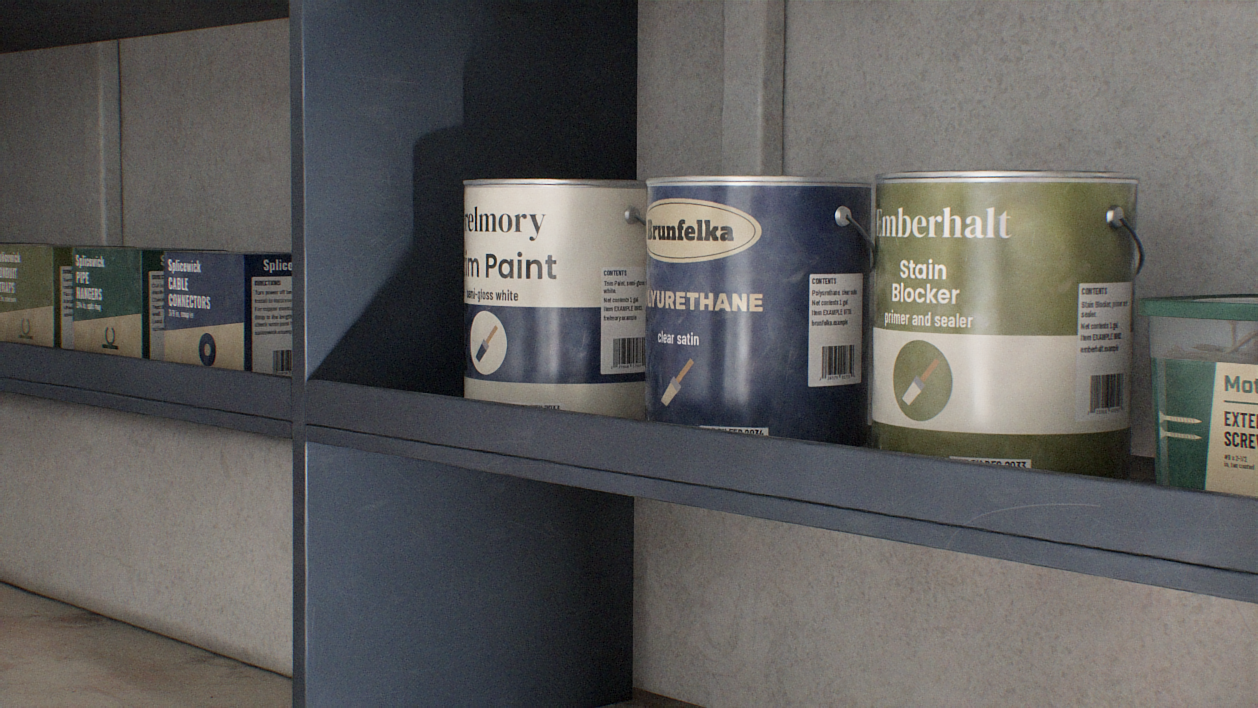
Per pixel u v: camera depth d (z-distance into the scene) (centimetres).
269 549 179.4
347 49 149.6
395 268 153.7
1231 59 130.8
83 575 208.2
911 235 113.2
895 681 155.2
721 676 170.4
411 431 138.2
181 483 191.4
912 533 103.4
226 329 179.2
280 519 177.7
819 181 126.3
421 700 157.9
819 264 126.8
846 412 129.2
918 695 153.4
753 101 160.4
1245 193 130.3
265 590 180.2
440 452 135.6
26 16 216.4
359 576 153.0
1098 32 138.5
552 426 126.1
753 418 126.6
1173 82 134.1
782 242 125.9
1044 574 143.8
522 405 129.6
